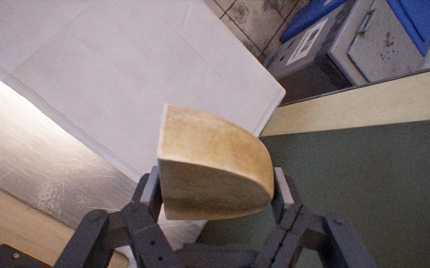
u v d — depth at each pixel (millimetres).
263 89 403
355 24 911
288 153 488
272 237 118
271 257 109
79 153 283
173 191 146
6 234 242
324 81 992
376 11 902
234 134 126
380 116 381
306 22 1359
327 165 393
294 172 439
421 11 1111
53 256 257
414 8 1086
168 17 341
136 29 321
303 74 1028
